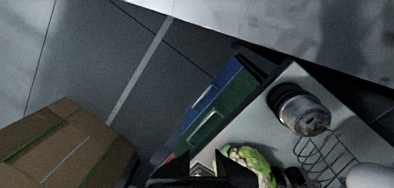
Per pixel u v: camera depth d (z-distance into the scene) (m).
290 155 0.476
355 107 0.734
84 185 1.159
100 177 1.268
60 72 1.444
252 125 0.446
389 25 0.317
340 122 0.418
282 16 0.327
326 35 0.334
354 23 0.321
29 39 1.343
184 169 0.148
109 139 1.542
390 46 0.332
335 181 0.502
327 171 0.488
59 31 1.292
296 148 0.464
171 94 1.431
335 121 0.418
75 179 1.144
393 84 0.362
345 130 0.426
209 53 1.254
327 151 0.459
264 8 0.325
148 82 1.404
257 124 0.443
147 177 1.451
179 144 0.796
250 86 0.521
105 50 1.322
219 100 0.685
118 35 1.262
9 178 0.925
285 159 0.484
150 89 1.430
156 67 1.341
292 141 0.456
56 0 1.199
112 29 1.248
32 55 1.400
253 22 0.337
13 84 1.544
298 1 0.315
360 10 0.311
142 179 1.530
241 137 0.466
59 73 1.449
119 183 2.007
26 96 1.588
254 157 0.416
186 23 1.181
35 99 1.593
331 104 0.400
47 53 1.380
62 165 1.147
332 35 0.333
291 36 0.341
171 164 0.138
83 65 1.395
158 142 1.674
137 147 1.730
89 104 1.558
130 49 1.299
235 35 0.350
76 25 1.260
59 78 1.470
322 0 0.310
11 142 1.043
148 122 1.581
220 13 0.336
